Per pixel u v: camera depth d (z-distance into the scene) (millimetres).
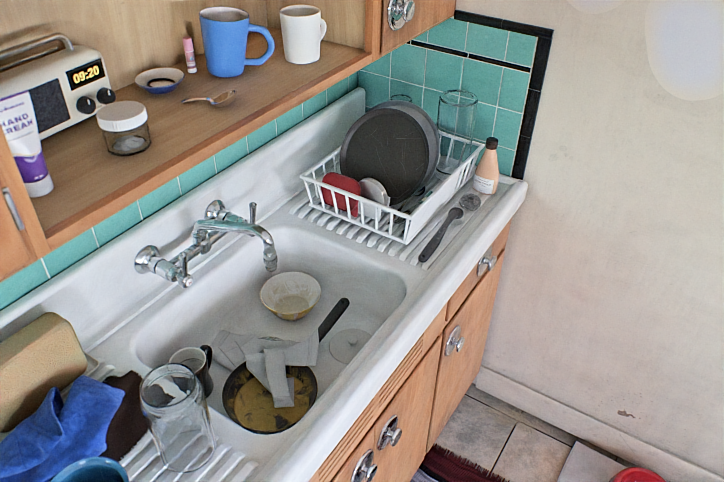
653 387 1746
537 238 1702
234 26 1031
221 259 1358
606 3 1272
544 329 1868
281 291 1483
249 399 1249
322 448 975
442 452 1962
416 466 1761
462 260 1339
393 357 1127
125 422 995
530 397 2051
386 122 1478
